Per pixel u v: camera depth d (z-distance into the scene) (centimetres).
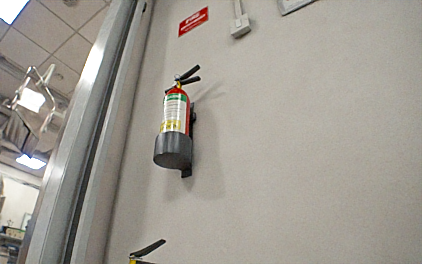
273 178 67.4
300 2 90.4
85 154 100.3
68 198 87.5
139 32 158.8
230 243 66.2
